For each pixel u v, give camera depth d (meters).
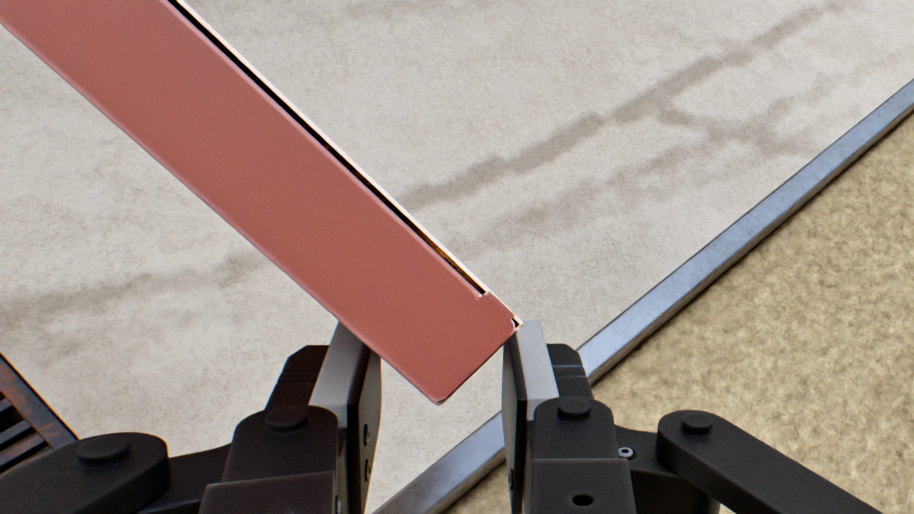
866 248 0.420
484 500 0.295
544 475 0.094
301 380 0.127
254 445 0.100
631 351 0.345
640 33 1.573
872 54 1.787
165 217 1.086
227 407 0.994
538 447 0.109
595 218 1.318
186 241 1.079
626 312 0.339
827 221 0.421
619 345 0.330
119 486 0.089
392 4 1.403
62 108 1.114
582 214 1.313
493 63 1.411
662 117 1.481
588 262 1.271
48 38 0.090
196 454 0.104
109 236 1.049
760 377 0.359
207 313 1.041
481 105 1.357
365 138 1.250
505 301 1.190
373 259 0.101
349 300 0.100
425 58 1.367
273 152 0.098
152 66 0.093
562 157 1.358
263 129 0.097
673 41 1.593
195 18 0.097
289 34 1.300
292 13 1.323
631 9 1.599
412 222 0.105
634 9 1.602
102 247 1.039
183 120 0.094
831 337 0.384
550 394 0.126
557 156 1.356
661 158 1.430
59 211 1.044
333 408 0.114
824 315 0.389
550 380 0.131
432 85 1.344
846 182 0.440
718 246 0.372
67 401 0.940
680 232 1.361
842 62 1.737
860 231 0.425
